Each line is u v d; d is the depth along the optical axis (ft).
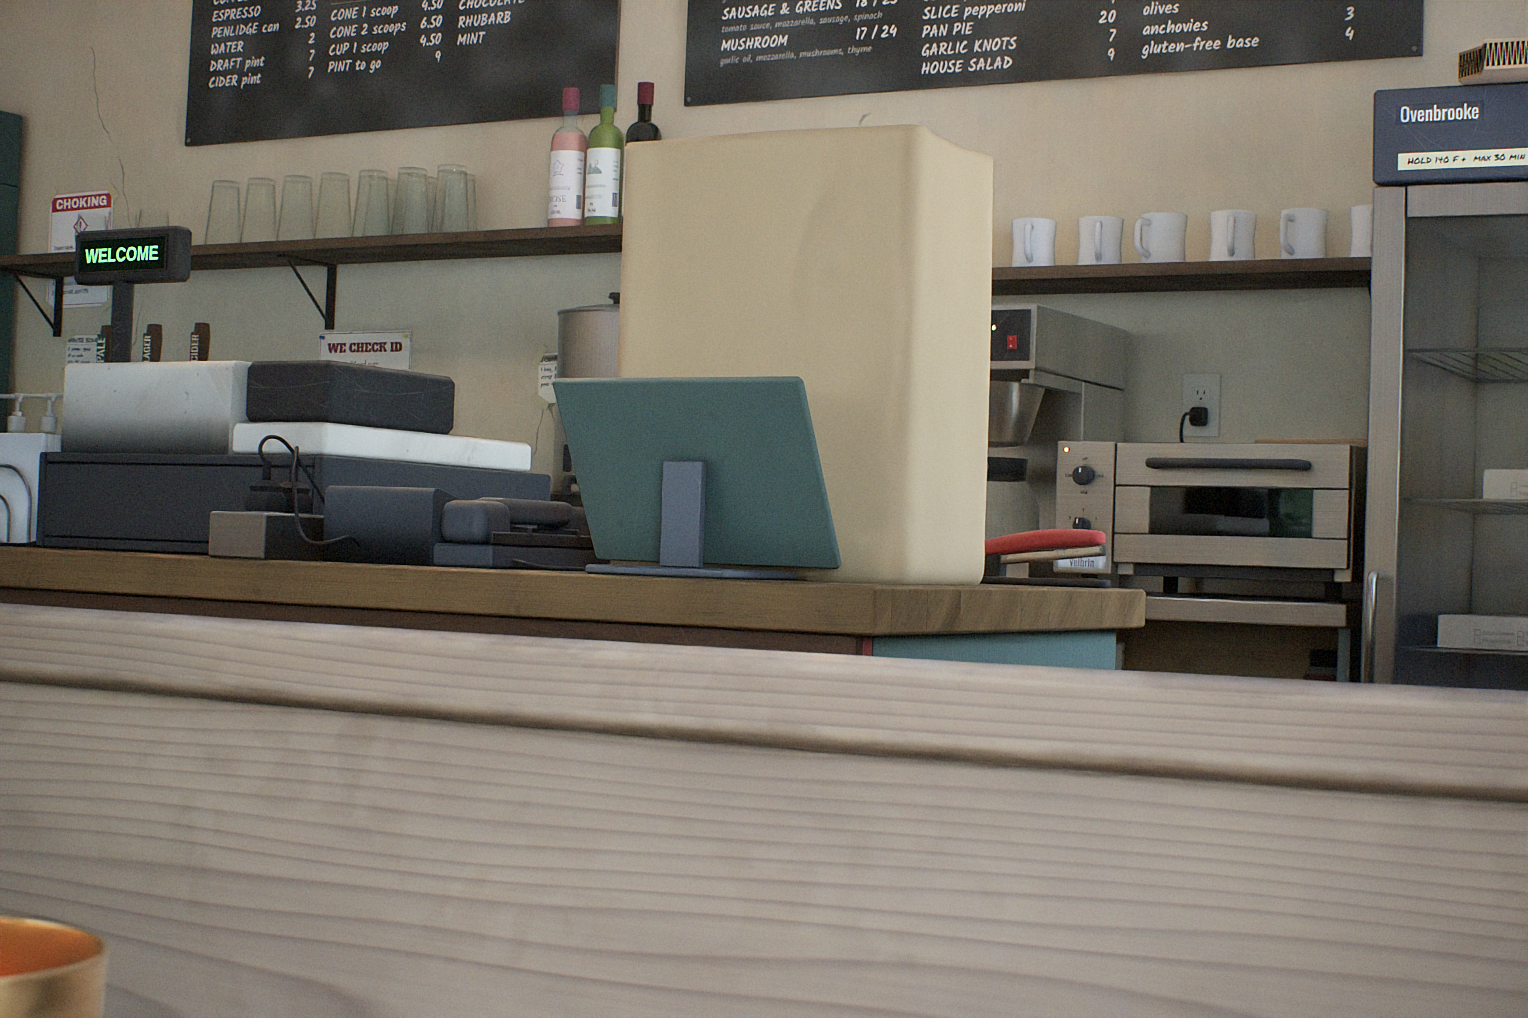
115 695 3.334
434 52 16.495
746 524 6.569
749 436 6.429
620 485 6.716
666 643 6.330
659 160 7.018
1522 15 12.831
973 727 2.644
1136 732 2.550
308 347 16.983
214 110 17.501
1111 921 2.555
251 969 3.109
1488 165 10.842
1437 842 2.404
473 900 2.962
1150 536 11.834
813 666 2.768
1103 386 13.357
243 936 3.127
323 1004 3.039
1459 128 10.918
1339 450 11.376
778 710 2.769
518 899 2.930
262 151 17.296
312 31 17.063
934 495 6.749
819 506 6.425
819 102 14.998
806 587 6.093
